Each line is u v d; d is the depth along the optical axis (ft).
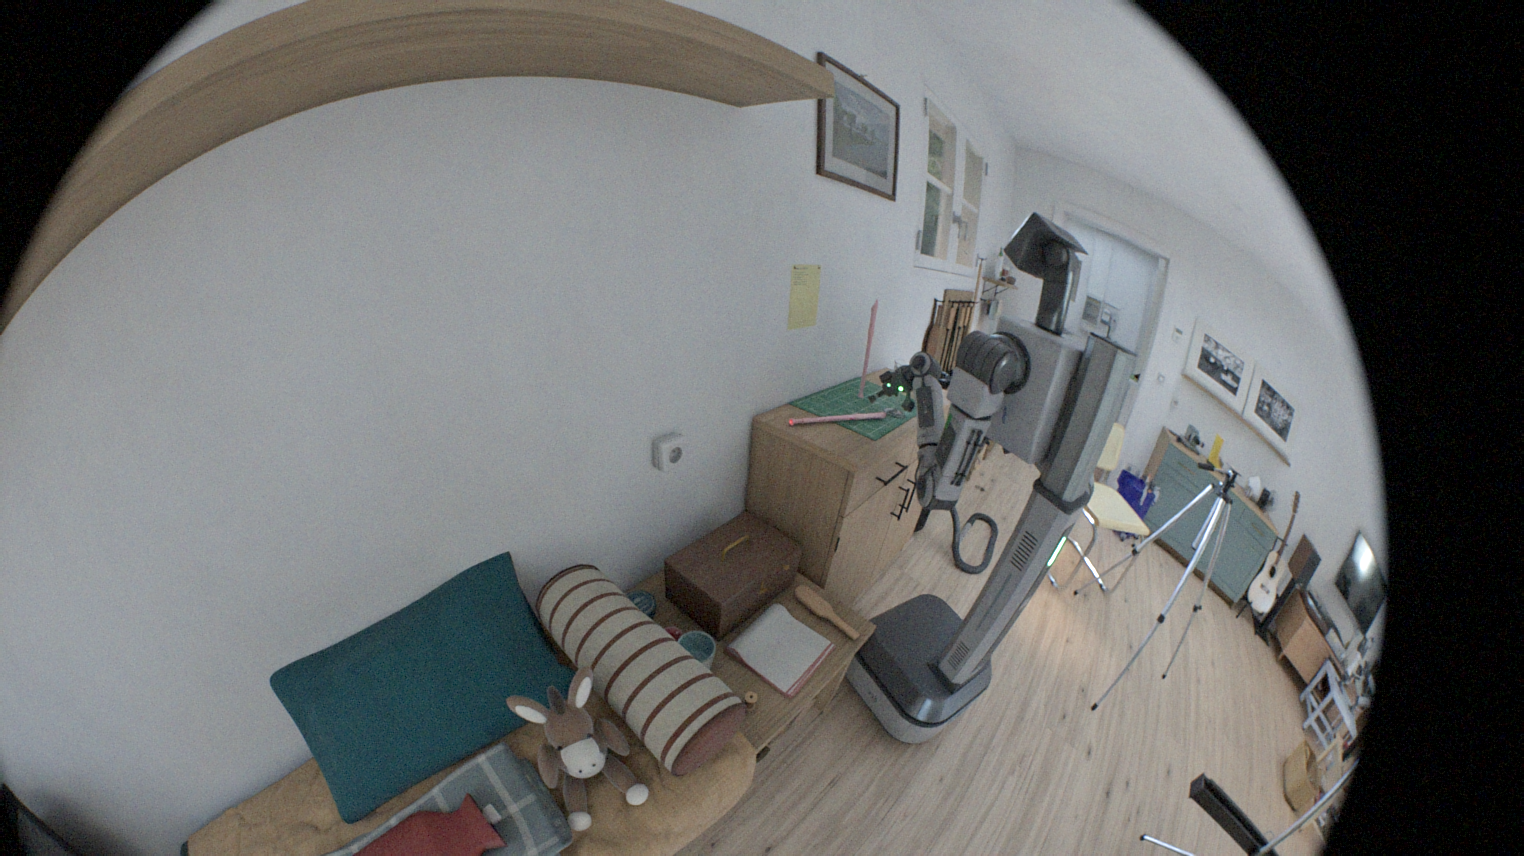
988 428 2.491
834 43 1.881
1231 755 2.267
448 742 2.188
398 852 1.617
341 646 2.190
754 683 3.135
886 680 3.924
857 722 4.303
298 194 0.965
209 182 0.577
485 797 2.067
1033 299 7.433
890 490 4.189
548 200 1.794
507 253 1.844
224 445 1.292
